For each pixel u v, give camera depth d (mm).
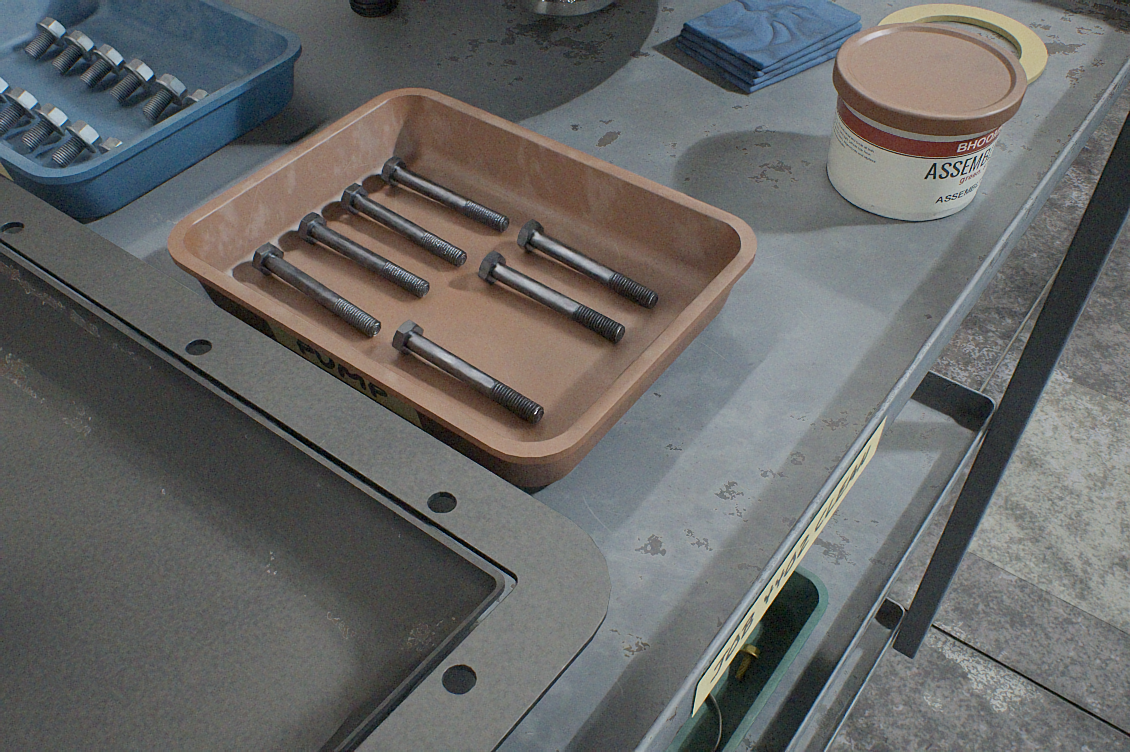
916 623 1058
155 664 328
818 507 342
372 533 334
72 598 345
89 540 361
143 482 378
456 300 445
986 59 472
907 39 485
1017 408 815
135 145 474
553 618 298
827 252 470
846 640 731
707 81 572
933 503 812
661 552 359
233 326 389
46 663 329
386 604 329
